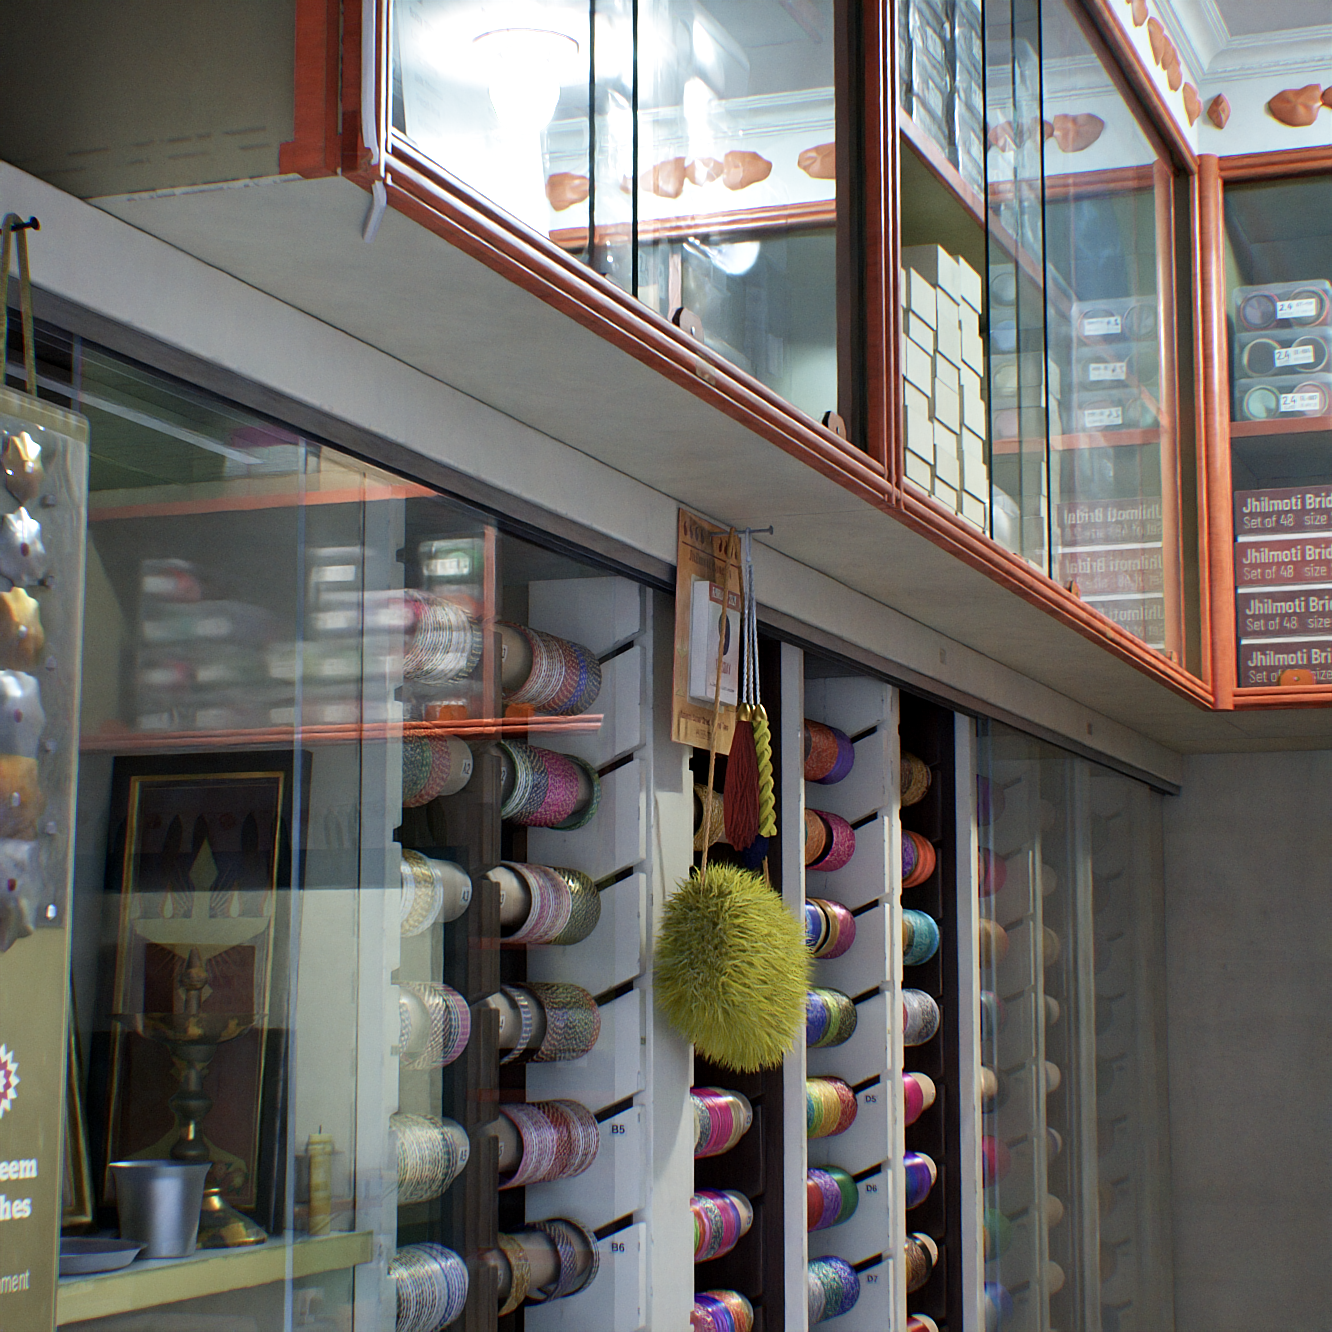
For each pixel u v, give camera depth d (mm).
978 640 3172
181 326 1517
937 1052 3316
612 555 2147
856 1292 2927
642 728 2294
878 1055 2966
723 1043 2231
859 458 2228
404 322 1687
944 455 2791
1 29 1473
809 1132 2820
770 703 2716
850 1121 2944
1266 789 4582
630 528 2171
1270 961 4547
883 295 2318
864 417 2323
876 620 2846
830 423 2215
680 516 2274
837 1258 2934
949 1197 3307
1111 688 3658
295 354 1644
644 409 1935
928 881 3346
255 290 1600
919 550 2540
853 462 2198
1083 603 3075
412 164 1441
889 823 3014
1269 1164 4509
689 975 2198
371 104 1377
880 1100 2959
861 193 2345
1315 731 4241
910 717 3379
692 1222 2357
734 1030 2230
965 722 3369
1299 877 4546
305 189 1411
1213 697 3923
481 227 1512
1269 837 4571
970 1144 3305
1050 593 2895
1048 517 3028
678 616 2268
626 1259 2237
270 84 1408
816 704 3038
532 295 1623
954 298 2857
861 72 2361
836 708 3029
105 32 1449
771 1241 2650
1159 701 3816
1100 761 3981
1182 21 3848
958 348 2863
